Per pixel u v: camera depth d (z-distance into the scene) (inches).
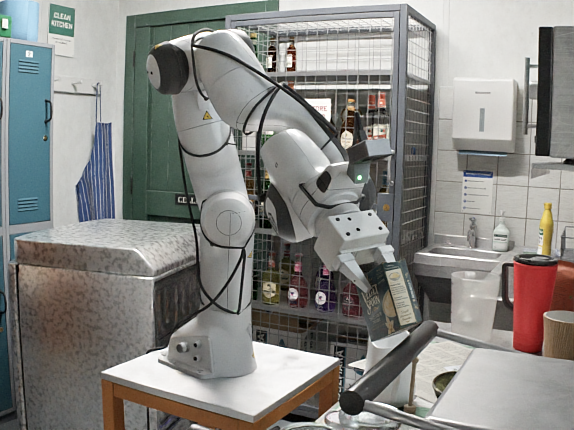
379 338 33.81
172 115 152.14
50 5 136.54
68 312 88.84
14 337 92.18
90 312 87.82
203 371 52.73
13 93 109.31
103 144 151.08
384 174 112.29
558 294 55.60
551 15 110.04
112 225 108.20
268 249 140.69
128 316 86.23
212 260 51.58
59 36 140.19
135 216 159.40
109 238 93.89
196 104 50.23
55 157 143.80
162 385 50.21
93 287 87.20
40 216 117.96
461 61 119.10
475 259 107.62
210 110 50.49
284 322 124.84
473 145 115.46
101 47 153.28
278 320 125.31
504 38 114.70
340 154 42.30
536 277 52.20
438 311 126.00
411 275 128.26
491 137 112.87
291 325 124.41
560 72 49.10
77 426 90.93
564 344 47.96
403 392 41.48
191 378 52.05
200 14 144.74
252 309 133.32
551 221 94.20
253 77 42.66
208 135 50.55
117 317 86.72
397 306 31.38
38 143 115.86
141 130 155.93
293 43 116.12
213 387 50.28
